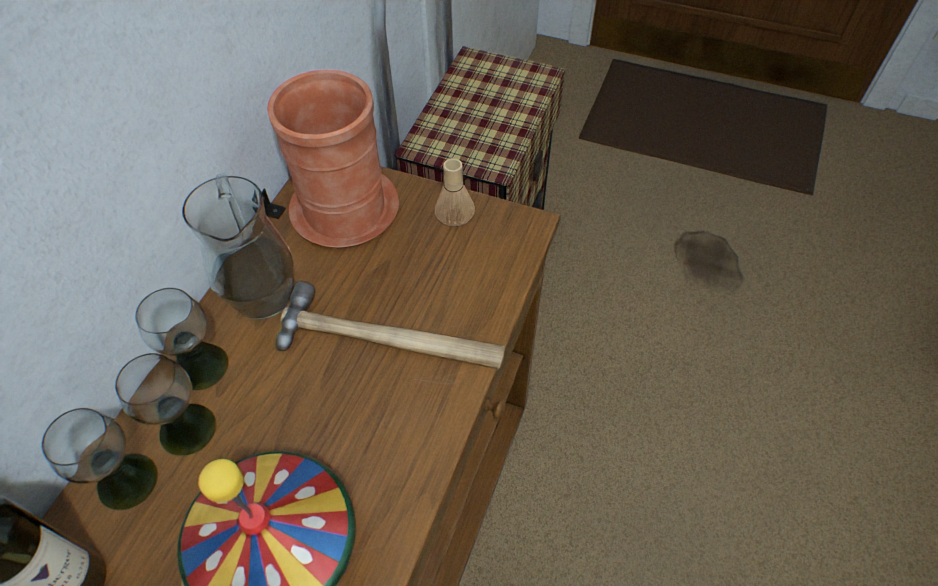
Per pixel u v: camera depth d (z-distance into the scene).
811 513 1.533
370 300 1.008
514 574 1.476
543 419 1.674
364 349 0.962
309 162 0.931
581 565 1.483
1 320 0.722
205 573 0.682
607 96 2.314
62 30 0.688
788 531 1.513
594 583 1.462
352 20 1.229
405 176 1.145
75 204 0.769
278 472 0.733
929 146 2.155
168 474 0.867
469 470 1.286
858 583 1.450
